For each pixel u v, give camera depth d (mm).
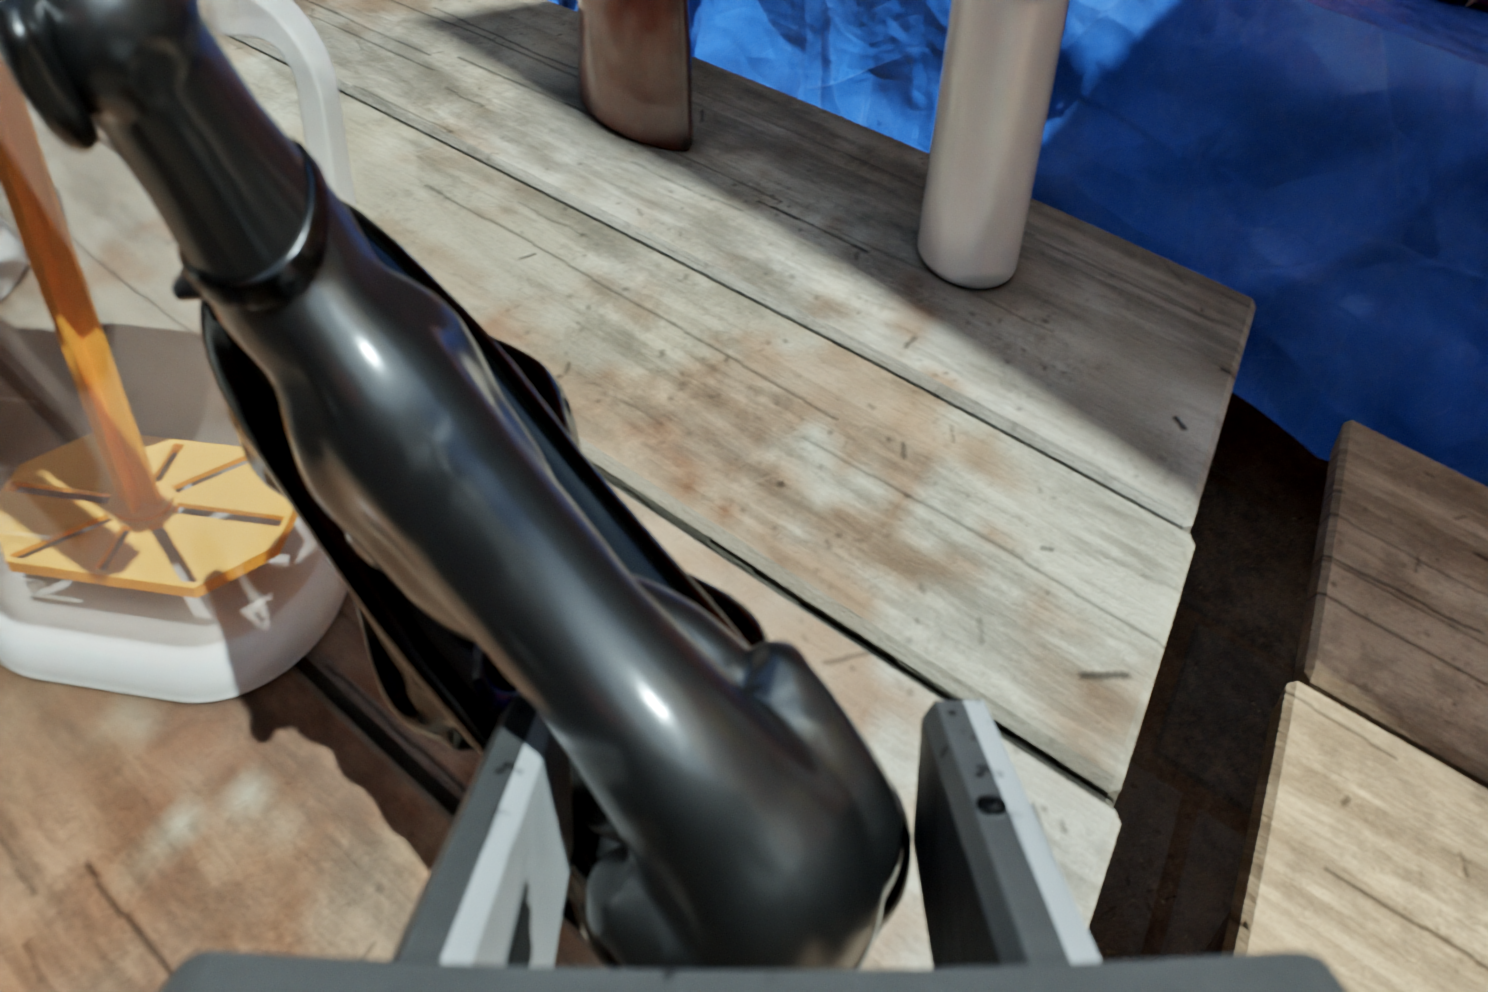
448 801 271
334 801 258
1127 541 345
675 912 110
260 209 107
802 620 311
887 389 391
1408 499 421
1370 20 1149
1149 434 386
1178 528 359
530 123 519
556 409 180
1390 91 1134
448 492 113
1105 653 311
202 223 104
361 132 501
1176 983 69
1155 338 431
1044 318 434
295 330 114
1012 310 436
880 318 423
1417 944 284
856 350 412
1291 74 1177
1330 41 1159
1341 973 277
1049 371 408
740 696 112
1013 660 307
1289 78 1177
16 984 218
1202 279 468
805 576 324
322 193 115
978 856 103
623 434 362
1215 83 1237
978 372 404
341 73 548
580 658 105
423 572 117
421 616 150
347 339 116
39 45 83
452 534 111
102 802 250
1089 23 1298
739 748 108
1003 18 376
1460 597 383
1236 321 446
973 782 115
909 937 246
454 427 116
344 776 263
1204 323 442
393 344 118
